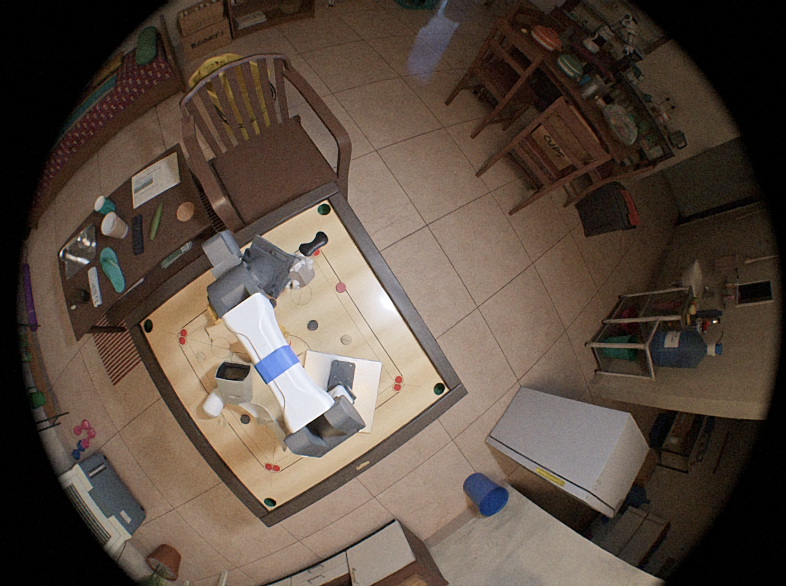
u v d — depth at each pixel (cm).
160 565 72.0
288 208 74.8
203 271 66.7
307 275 61.0
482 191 176.2
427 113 170.8
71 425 80.0
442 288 161.0
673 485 160.2
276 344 31.8
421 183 163.5
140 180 79.5
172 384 62.2
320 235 78.2
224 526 110.4
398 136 162.4
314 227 78.5
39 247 74.9
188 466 110.1
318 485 70.3
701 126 127.9
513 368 171.1
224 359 68.1
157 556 74.0
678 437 199.9
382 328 81.8
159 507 97.7
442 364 84.1
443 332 158.9
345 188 118.4
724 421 152.7
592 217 191.6
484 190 176.8
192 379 64.5
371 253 80.7
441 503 149.7
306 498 68.5
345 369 75.1
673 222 296.3
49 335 79.7
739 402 63.4
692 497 124.1
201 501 108.9
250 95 78.2
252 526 115.9
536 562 88.6
